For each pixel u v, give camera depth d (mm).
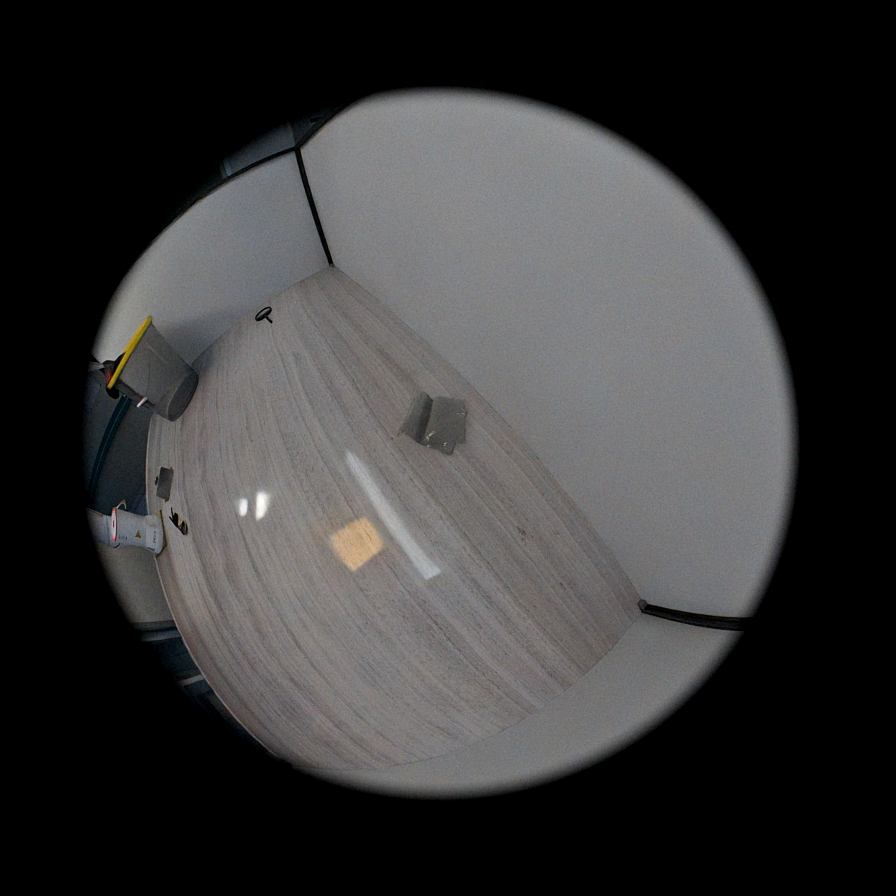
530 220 156
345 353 582
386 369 555
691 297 81
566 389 289
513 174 118
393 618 348
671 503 198
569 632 319
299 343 612
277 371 572
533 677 283
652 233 73
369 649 319
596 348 208
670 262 79
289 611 338
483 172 135
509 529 411
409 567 387
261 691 223
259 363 593
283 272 706
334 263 809
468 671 300
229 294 591
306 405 521
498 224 189
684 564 191
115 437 622
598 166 55
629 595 334
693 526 167
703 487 144
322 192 398
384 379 543
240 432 497
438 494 440
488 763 122
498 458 465
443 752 187
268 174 258
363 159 200
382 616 349
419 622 346
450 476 453
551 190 110
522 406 409
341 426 497
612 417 241
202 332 606
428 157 148
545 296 221
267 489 440
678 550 201
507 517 420
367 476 454
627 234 93
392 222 324
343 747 171
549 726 173
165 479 406
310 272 799
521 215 158
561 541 397
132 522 232
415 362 561
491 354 392
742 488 89
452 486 445
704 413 120
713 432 116
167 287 310
